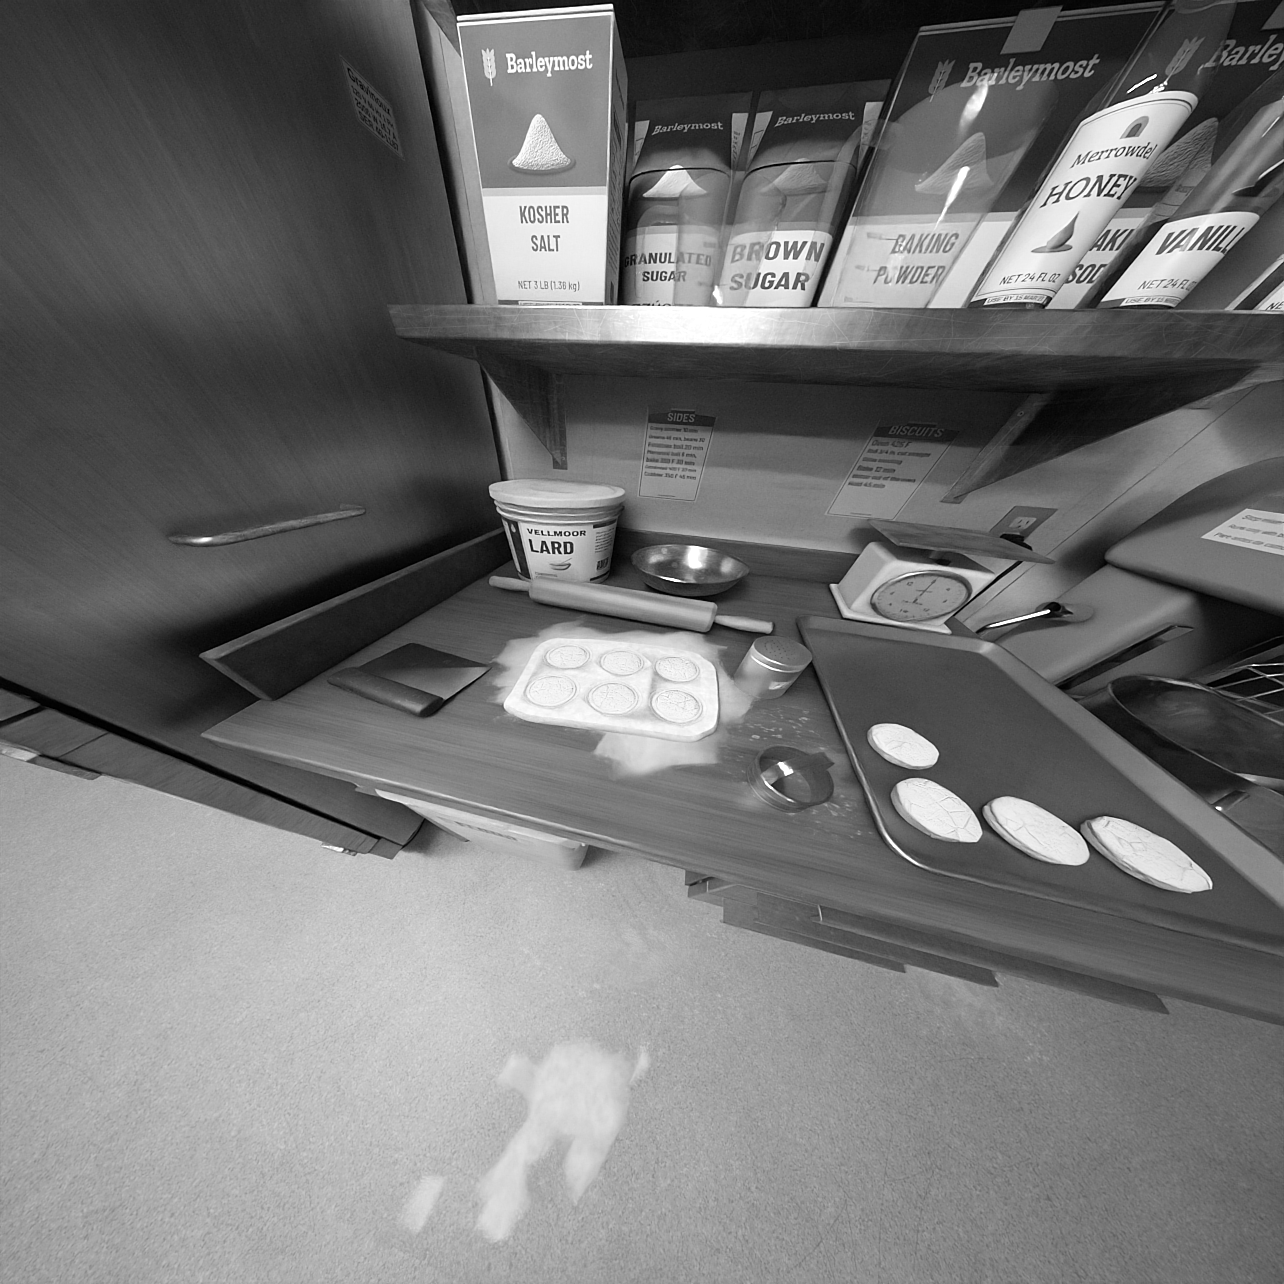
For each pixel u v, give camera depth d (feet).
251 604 1.257
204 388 1.004
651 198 1.242
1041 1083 2.046
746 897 1.563
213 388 1.021
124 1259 1.489
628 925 2.586
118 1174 1.650
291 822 1.654
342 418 1.385
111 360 0.844
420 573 1.763
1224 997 0.696
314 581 1.450
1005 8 1.056
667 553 2.532
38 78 0.681
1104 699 1.699
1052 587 2.351
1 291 0.701
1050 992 2.395
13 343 0.726
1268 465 1.413
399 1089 1.902
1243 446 1.659
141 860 2.773
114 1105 1.810
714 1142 1.814
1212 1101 2.023
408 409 1.659
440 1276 1.494
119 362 0.855
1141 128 0.822
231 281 0.999
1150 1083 2.069
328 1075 1.929
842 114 1.097
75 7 0.696
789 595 2.352
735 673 1.501
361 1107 1.846
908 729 1.226
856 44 1.165
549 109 0.960
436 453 1.896
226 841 2.928
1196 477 1.778
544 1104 1.886
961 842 0.934
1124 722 1.564
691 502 2.472
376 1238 1.556
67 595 0.873
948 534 1.856
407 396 1.636
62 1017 2.055
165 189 0.853
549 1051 2.046
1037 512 2.035
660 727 1.176
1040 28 0.952
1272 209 1.216
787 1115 1.899
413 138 1.362
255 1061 1.956
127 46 0.758
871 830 0.954
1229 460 1.705
